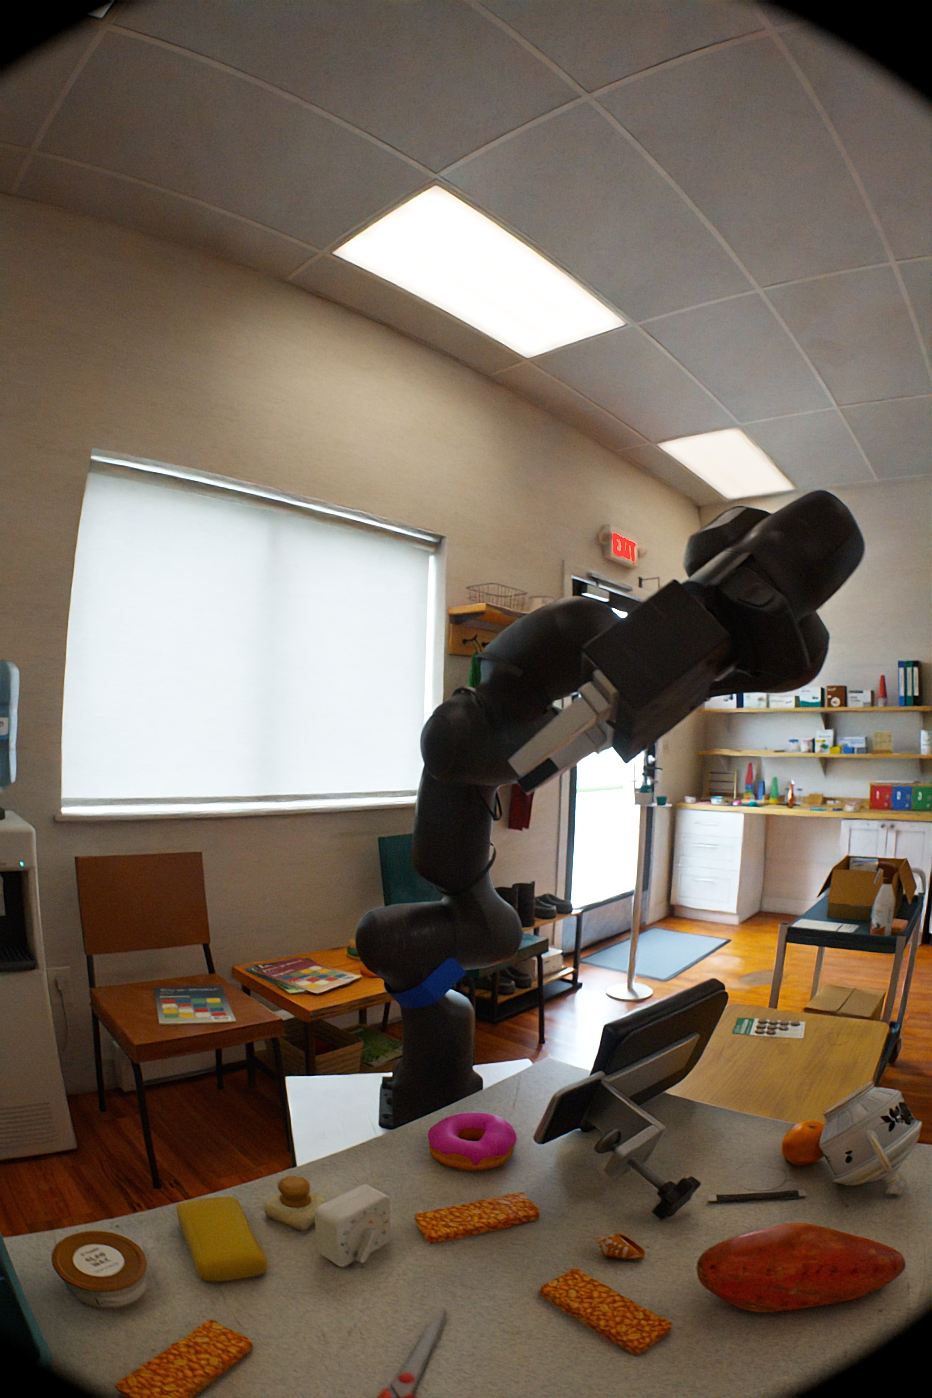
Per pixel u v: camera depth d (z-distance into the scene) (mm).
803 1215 488
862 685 4110
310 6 1005
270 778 2501
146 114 1330
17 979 1403
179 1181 1428
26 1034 1397
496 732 834
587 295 2459
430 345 2957
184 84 1237
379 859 2753
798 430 3466
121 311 1922
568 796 3654
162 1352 302
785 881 4419
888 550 3968
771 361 2773
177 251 2043
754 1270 361
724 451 3923
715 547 570
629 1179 616
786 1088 910
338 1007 1827
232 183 1749
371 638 2849
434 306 2610
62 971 1809
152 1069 1920
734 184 1636
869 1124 503
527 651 784
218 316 2199
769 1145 642
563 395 3427
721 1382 284
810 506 506
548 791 3550
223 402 2243
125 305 1929
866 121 1149
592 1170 642
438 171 1757
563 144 1585
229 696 2386
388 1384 316
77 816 1876
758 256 2006
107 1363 279
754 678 624
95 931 1754
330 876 2579
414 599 3020
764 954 3516
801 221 1735
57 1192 1232
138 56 1074
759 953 3544
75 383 1839
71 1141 1430
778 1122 692
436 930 956
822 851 4216
